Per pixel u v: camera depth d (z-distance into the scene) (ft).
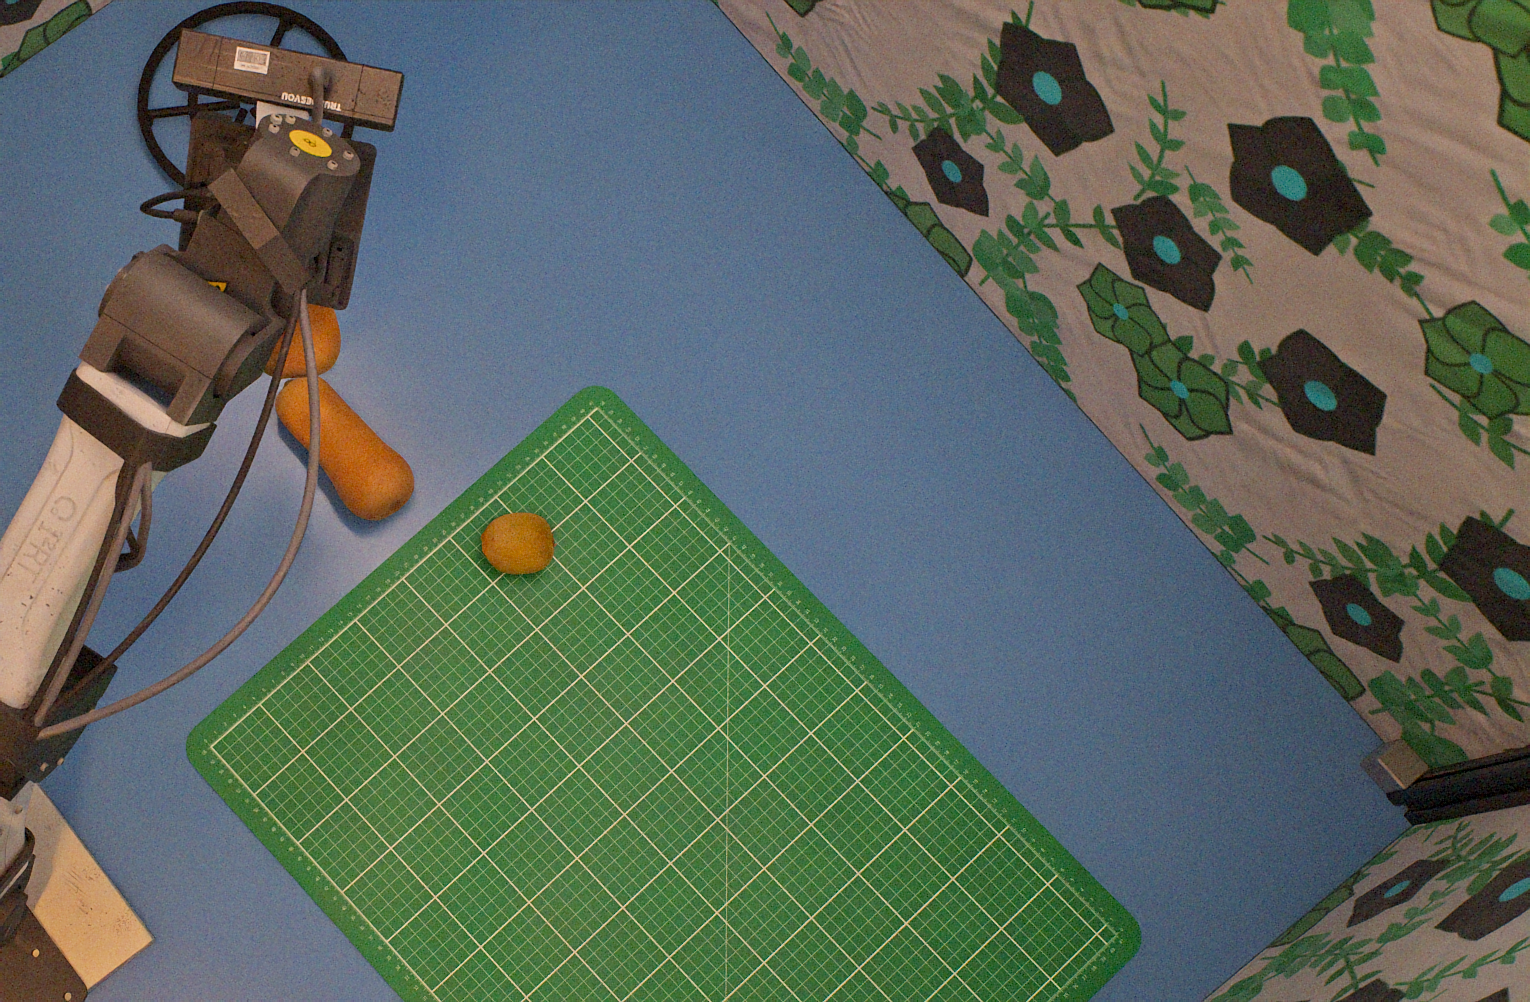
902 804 4.783
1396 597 4.415
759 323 5.056
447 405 5.006
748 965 4.699
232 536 4.930
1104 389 4.862
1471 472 3.947
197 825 4.774
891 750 4.812
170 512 4.943
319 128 3.301
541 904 4.728
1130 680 4.859
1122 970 4.708
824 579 4.911
